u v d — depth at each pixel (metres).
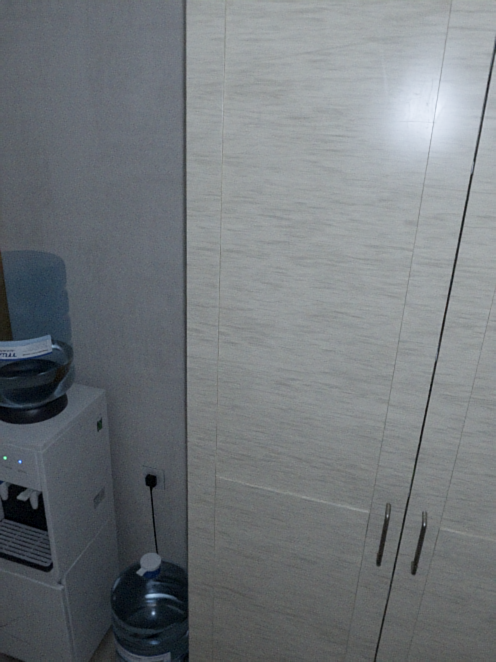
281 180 0.871
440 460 0.960
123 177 1.479
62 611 1.629
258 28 0.799
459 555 1.021
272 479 1.096
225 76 0.838
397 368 0.922
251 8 0.791
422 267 0.848
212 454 1.112
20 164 1.562
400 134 0.793
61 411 1.548
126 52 1.351
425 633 1.123
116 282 1.609
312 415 1.013
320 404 0.999
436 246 0.830
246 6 0.792
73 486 1.575
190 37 0.827
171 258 1.525
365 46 0.765
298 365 0.984
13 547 1.639
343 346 0.944
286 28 0.787
